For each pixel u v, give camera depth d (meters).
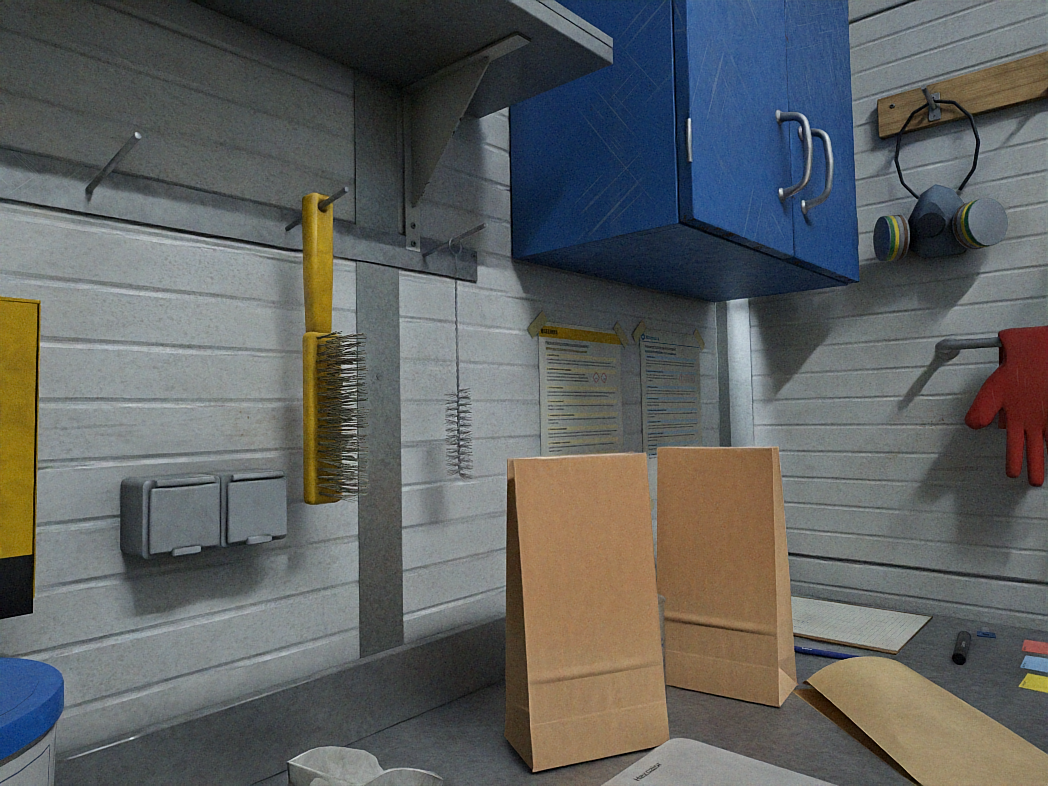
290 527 0.741
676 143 0.844
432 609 0.878
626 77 0.889
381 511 0.825
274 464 0.731
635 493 0.766
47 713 0.409
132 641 0.625
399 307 0.860
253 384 0.719
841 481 1.342
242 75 0.725
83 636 0.597
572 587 0.728
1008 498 1.169
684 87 0.837
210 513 0.625
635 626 0.745
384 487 0.830
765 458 0.870
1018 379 1.071
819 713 0.814
